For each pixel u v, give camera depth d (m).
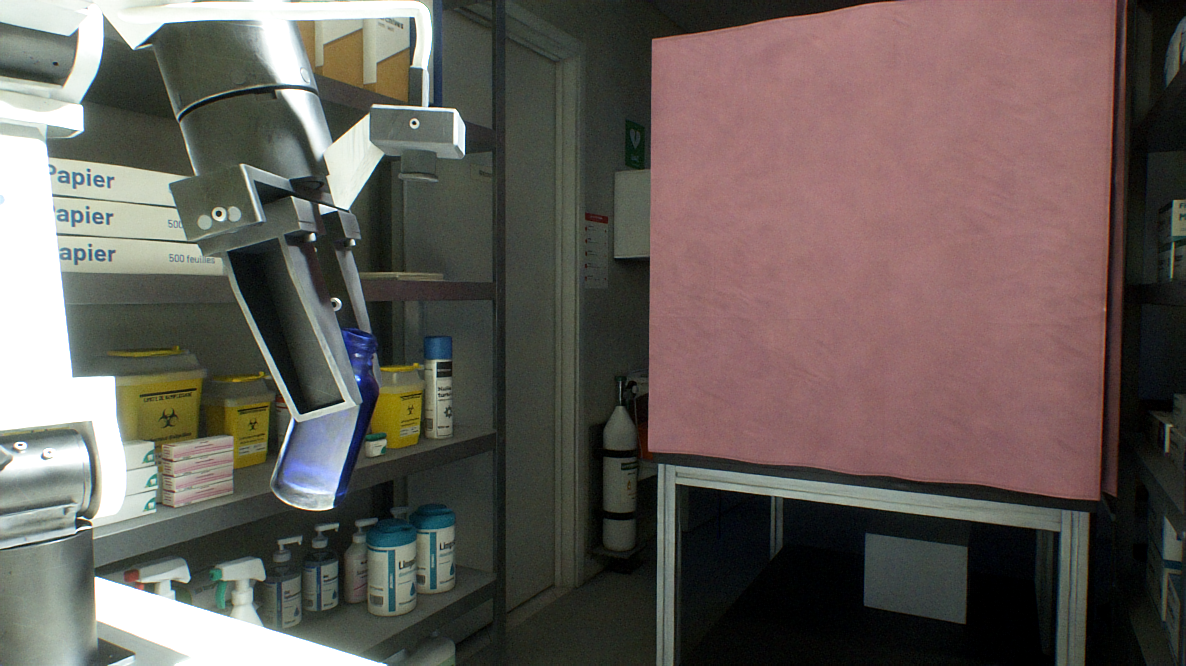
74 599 0.482
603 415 3.264
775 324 1.732
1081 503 1.496
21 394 0.470
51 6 0.451
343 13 0.316
